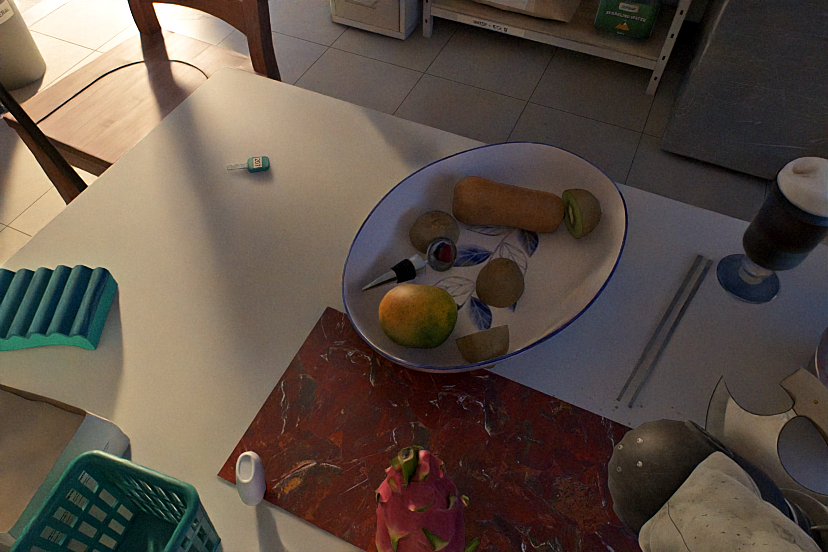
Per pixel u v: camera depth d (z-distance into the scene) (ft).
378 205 2.151
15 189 5.892
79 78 4.434
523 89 6.900
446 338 1.892
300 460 1.805
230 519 1.705
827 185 1.769
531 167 2.420
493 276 2.070
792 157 5.534
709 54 5.166
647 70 7.134
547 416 1.894
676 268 2.260
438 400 1.926
